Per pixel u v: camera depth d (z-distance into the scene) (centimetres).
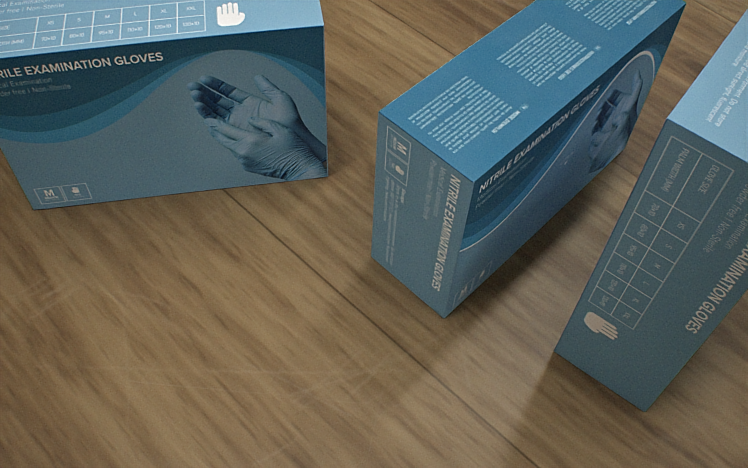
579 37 37.2
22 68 35.8
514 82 35.2
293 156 44.5
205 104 39.9
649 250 30.5
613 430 37.7
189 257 42.9
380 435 37.2
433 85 34.8
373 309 41.3
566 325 37.8
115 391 38.0
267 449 36.6
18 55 35.2
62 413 37.2
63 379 38.3
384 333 40.5
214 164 43.9
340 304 41.5
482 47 36.5
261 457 36.4
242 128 41.9
